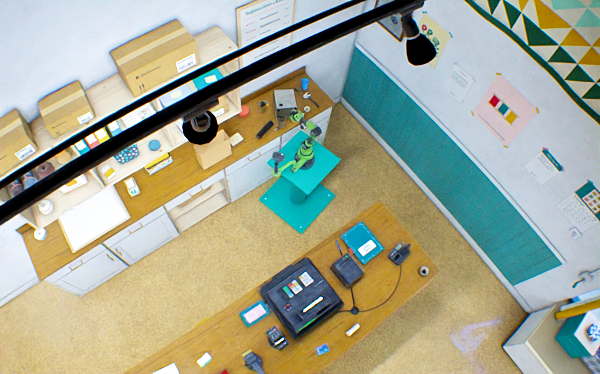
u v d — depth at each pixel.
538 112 2.480
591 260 2.625
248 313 2.616
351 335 2.593
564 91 2.215
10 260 2.936
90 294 3.468
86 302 3.429
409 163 4.180
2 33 1.588
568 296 3.016
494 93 2.744
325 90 4.287
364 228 2.936
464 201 3.704
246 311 2.624
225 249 3.787
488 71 2.685
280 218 3.972
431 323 3.562
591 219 2.473
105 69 2.231
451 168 3.627
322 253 2.854
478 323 3.574
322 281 2.582
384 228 2.973
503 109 2.747
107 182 2.704
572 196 2.548
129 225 2.921
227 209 3.979
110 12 1.945
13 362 3.067
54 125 1.990
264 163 3.672
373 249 2.864
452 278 3.781
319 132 2.886
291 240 3.873
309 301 2.501
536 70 2.324
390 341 3.469
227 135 3.321
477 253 3.918
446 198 3.932
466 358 3.410
